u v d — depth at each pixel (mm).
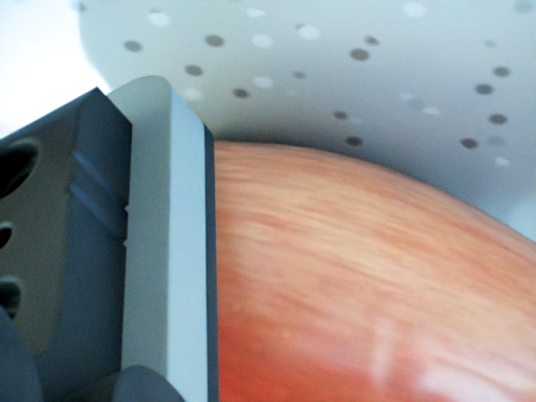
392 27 130
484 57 132
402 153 147
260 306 124
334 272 125
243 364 123
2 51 142
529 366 126
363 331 123
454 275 127
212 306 112
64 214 107
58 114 119
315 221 128
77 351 99
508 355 125
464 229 132
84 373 99
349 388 122
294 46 135
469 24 128
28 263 106
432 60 133
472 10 127
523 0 125
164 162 118
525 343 127
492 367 124
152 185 117
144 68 141
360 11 129
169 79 142
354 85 138
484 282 128
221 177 132
